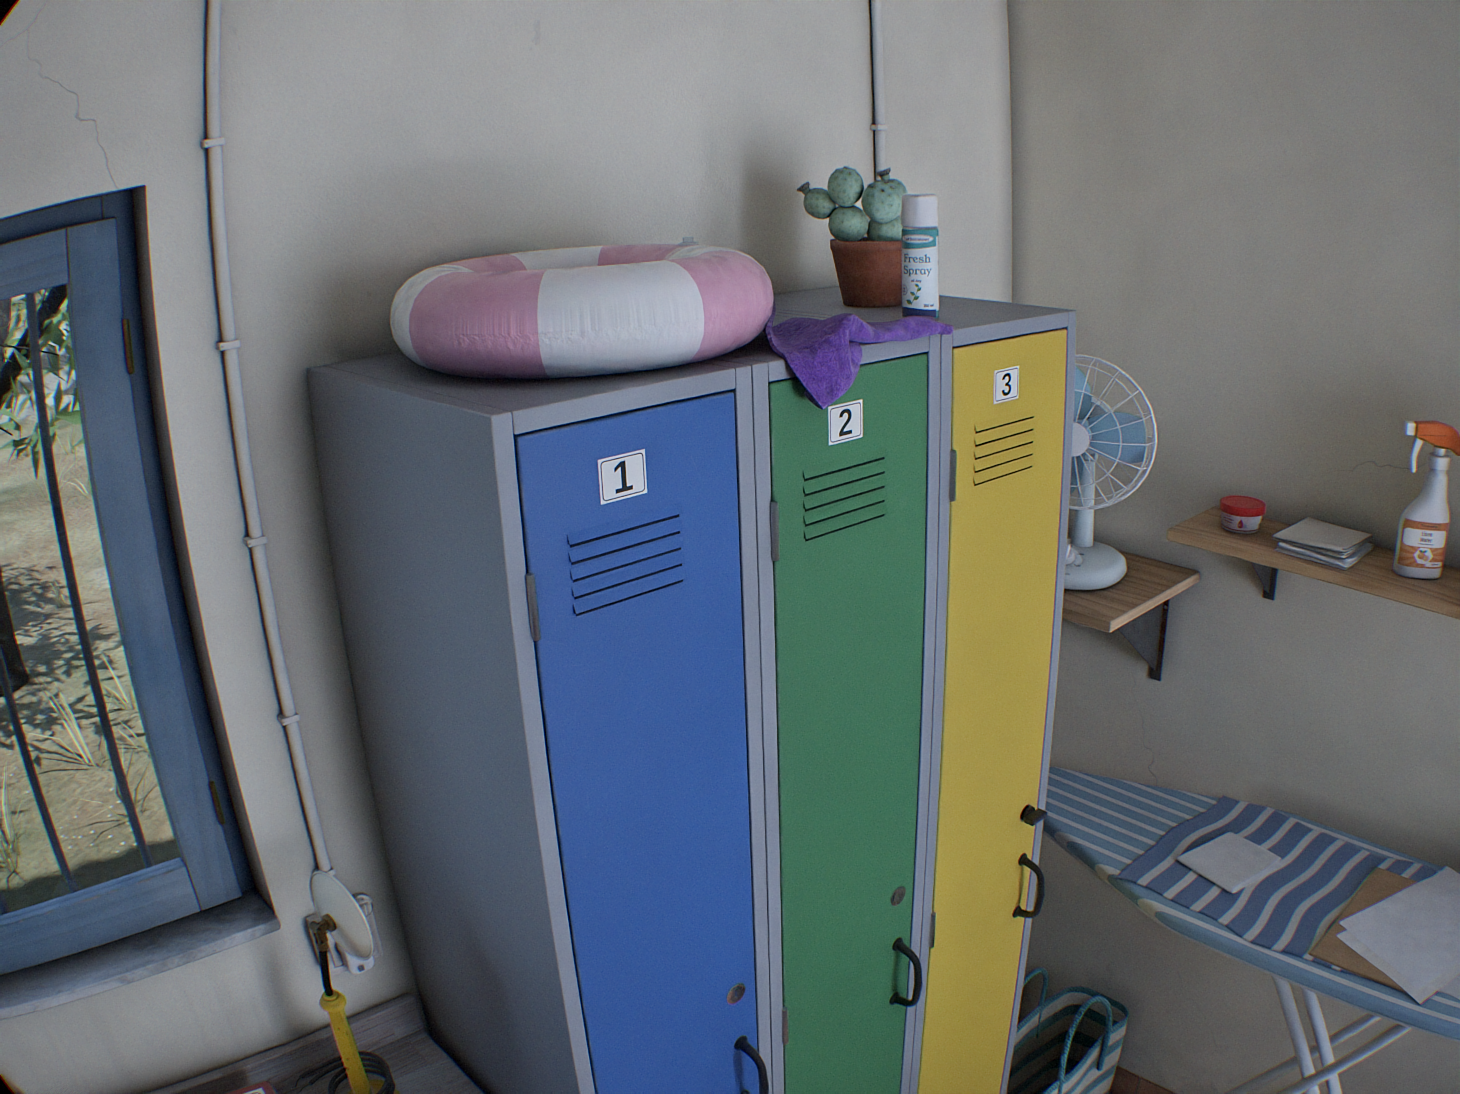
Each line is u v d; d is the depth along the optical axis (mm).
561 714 1026
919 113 1759
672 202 1489
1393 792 1652
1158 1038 2144
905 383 1233
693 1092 1282
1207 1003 2032
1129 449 1756
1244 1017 1966
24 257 989
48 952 1144
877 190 1413
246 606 1226
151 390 1156
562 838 1059
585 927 1104
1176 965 2077
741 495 1111
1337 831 1712
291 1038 1371
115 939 1213
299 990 1368
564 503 976
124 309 1113
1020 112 1896
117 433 1115
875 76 1663
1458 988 1258
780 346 1133
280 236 1152
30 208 946
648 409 1014
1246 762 1873
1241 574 1806
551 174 1358
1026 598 1492
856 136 1680
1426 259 1416
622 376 1048
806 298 1575
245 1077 1304
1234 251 1669
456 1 1210
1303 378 1635
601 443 987
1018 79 1878
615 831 1102
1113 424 1738
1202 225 1699
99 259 1052
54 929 1149
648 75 1412
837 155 1664
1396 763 1640
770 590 1167
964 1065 1729
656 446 1028
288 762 1301
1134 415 1761
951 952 1594
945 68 1776
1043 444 1438
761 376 1092
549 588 986
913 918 1500
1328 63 1436
